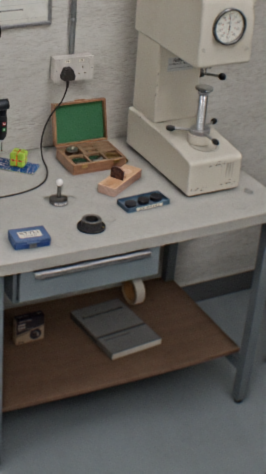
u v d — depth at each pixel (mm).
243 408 3306
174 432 3180
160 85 3211
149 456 3059
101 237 2813
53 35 3264
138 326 3422
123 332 3384
